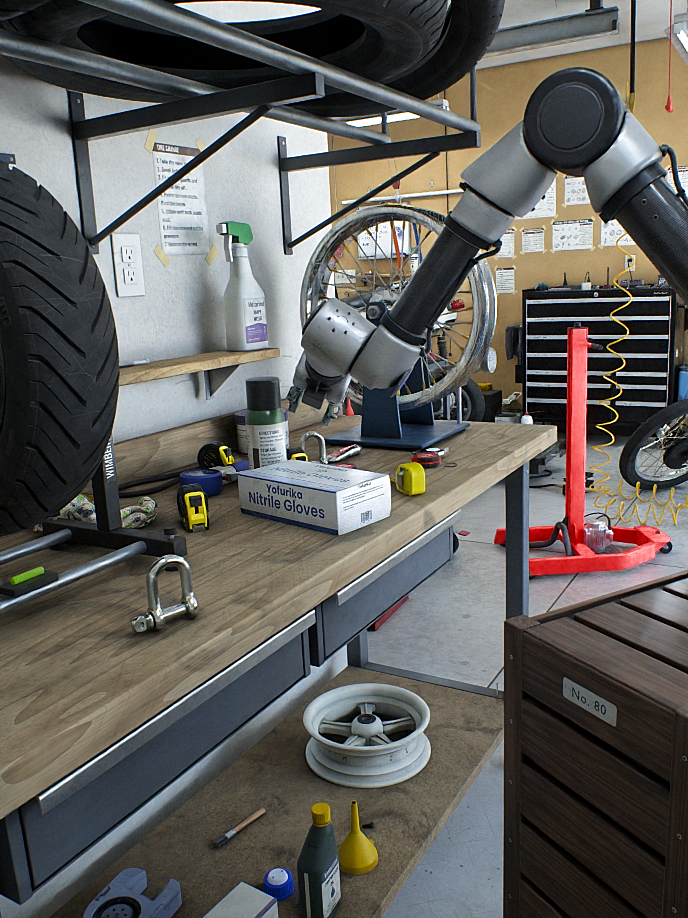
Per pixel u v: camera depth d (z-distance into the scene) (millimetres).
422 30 1054
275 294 1906
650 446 5651
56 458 780
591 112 858
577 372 3309
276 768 1758
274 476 1232
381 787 1673
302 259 1994
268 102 1163
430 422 1872
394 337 1029
